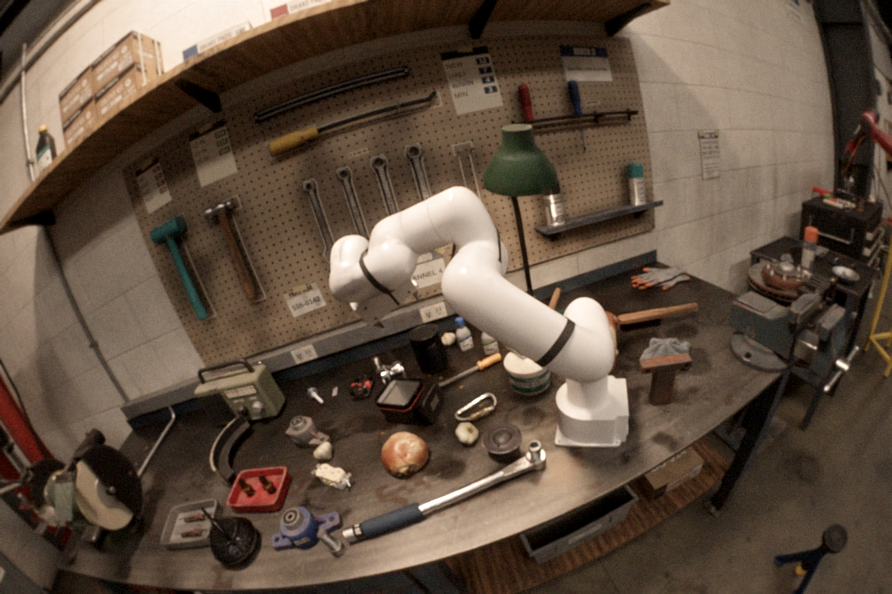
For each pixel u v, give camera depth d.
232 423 0.809
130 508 0.484
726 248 1.375
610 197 1.099
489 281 0.416
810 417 1.049
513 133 0.538
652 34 0.890
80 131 0.439
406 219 0.504
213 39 0.502
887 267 0.946
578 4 0.693
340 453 0.724
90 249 0.717
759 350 0.600
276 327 0.998
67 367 0.807
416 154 0.905
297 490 0.636
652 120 1.035
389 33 0.737
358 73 0.773
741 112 1.100
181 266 0.802
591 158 1.026
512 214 1.043
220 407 0.854
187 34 0.578
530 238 1.090
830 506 0.710
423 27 0.751
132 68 0.433
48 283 0.676
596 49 0.872
